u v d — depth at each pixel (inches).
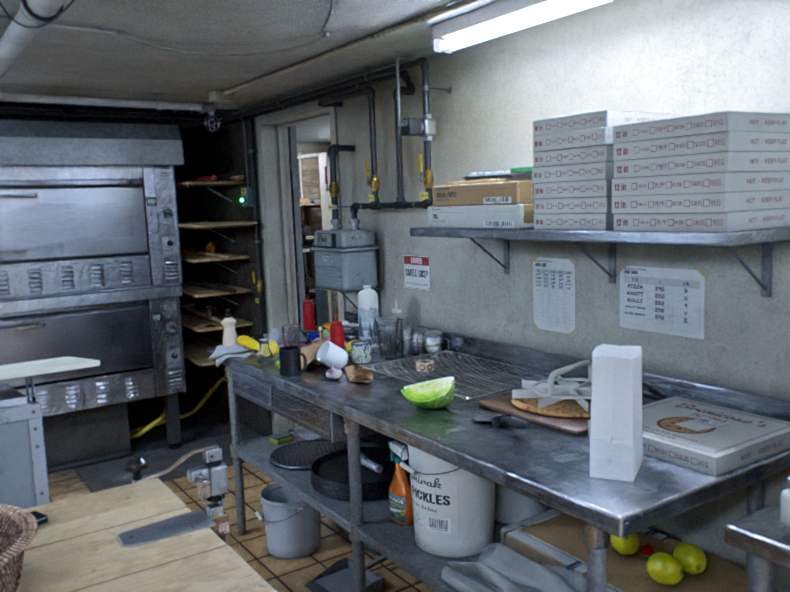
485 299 116.12
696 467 67.83
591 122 78.66
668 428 74.57
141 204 176.17
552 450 74.50
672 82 85.18
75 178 167.94
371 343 127.34
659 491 63.51
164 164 172.67
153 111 226.50
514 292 110.49
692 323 86.18
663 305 89.17
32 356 166.07
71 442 177.71
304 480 117.25
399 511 99.56
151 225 178.04
